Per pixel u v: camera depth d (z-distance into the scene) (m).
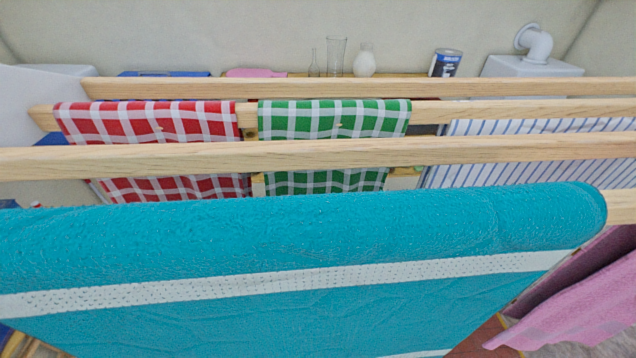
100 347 0.262
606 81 0.472
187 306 0.224
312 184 0.428
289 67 1.487
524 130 0.399
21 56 1.314
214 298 0.219
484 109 0.368
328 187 0.440
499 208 0.196
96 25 1.260
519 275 0.256
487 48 1.538
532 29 1.455
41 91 0.321
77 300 0.198
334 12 1.329
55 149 0.246
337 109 0.342
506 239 0.203
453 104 0.363
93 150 0.247
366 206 0.189
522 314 0.452
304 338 0.315
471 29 1.457
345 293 0.242
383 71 1.562
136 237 0.168
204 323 0.252
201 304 0.224
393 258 0.206
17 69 0.295
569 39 1.557
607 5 1.396
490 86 0.453
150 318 0.232
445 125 0.406
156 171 0.260
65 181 1.550
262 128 0.346
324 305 0.256
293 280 0.214
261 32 1.353
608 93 0.490
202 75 1.383
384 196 0.197
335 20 1.353
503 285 0.269
